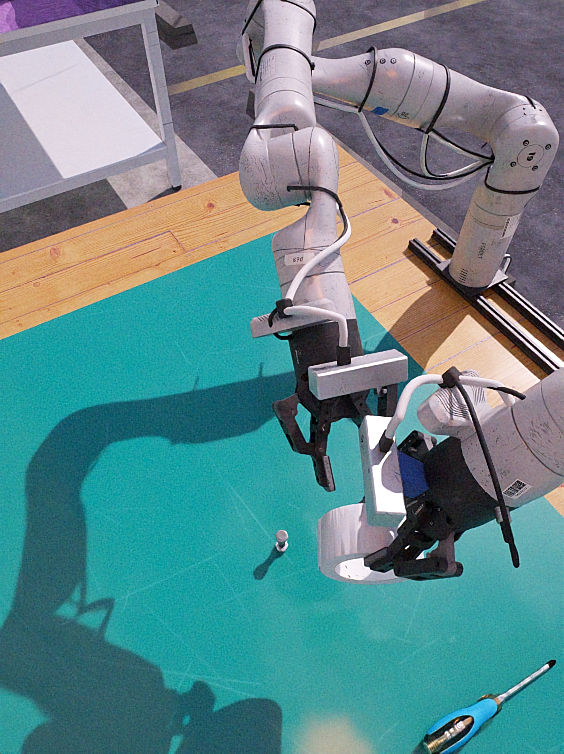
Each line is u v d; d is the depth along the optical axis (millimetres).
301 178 548
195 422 924
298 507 836
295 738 663
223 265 1148
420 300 1093
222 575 776
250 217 1242
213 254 1169
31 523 819
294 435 554
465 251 1030
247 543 803
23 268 1141
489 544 804
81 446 896
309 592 763
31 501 840
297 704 684
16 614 744
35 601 754
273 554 794
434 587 768
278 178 550
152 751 655
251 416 931
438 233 1182
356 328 561
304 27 681
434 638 729
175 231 1213
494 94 849
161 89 2247
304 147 540
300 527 818
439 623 740
